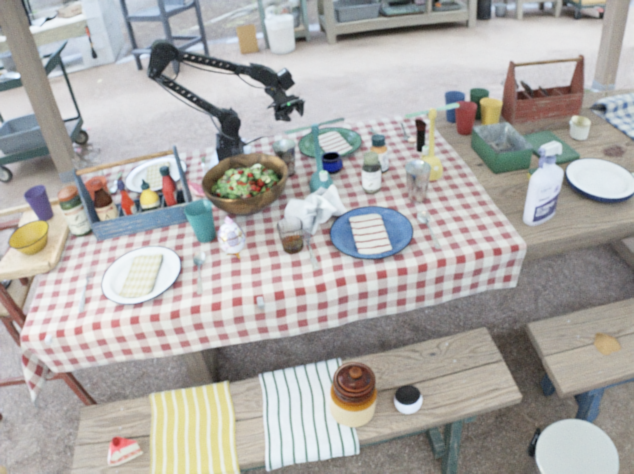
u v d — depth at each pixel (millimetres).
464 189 1698
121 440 1326
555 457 1280
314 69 4816
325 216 1621
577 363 1431
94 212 1690
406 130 2069
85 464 1337
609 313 1562
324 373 1530
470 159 1847
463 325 2185
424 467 1693
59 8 5572
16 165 3994
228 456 1335
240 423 1418
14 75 3350
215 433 1398
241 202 1587
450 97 2083
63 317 1409
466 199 1653
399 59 4826
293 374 1537
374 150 1767
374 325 2248
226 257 1551
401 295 1468
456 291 1501
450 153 1891
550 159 1389
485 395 1397
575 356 1452
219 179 1777
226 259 1543
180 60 1704
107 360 1438
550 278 2337
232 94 4539
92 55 5735
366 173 1682
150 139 4003
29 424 1971
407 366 1516
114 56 5890
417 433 1636
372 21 5287
